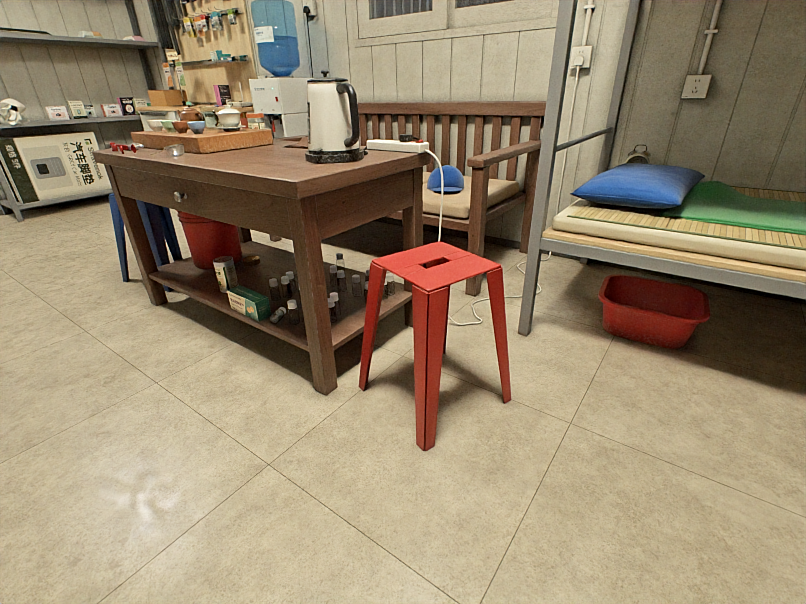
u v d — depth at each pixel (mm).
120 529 931
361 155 1256
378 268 1119
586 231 1362
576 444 1121
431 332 1003
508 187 2137
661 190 1344
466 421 1207
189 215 1749
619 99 1864
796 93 1565
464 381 1372
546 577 820
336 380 1342
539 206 1382
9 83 3309
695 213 1361
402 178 1359
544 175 1334
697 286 1968
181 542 901
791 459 1061
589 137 1638
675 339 1482
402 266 1096
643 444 1116
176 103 3604
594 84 1934
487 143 2343
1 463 1107
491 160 1692
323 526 926
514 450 1107
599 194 1440
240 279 1766
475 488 1005
